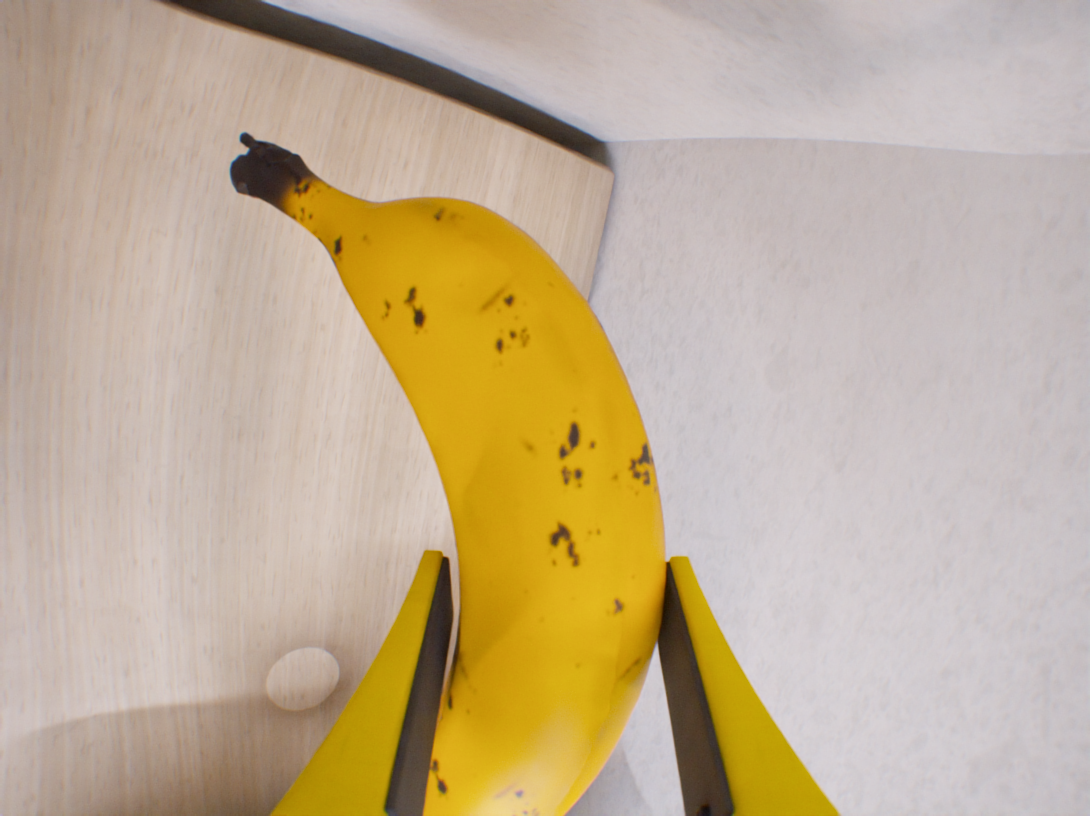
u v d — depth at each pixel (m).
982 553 0.183
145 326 0.182
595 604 0.085
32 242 0.148
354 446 0.255
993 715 0.171
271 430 0.227
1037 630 0.164
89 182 0.155
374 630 0.286
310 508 0.247
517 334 0.087
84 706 0.189
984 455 0.185
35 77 0.138
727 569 0.265
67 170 0.149
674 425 0.291
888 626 0.207
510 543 0.087
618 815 0.297
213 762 0.235
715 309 0.276
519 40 0.211
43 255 0.151
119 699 0.199
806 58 0.168
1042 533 0.167
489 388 0.087
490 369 0.087
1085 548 0.156
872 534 0.217
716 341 0.275
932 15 0.121
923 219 0.204
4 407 0.153
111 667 0.195
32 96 0.138
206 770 0.233
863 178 0.222
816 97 0.195
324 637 0.266
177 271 0.185
